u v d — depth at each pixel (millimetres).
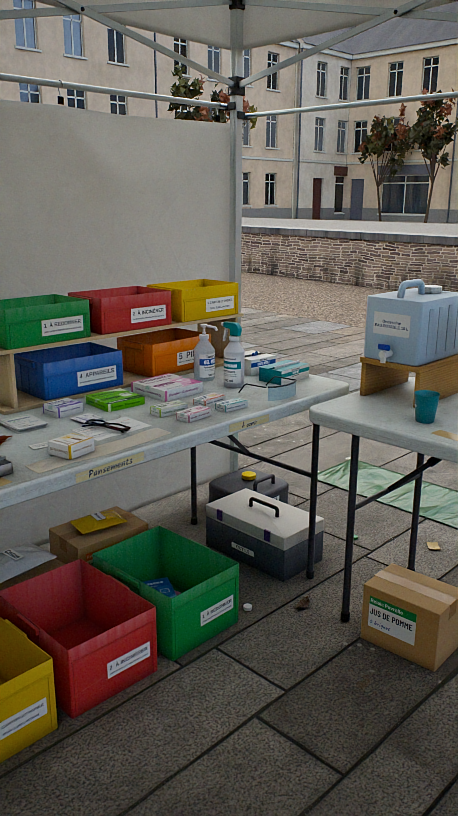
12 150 2333
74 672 1884
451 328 2268
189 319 2567
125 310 2353
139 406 2203
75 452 1753
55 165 2449
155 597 2150
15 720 1774
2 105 2278
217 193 3023
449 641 2164
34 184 2411
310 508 2557
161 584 2469
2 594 2140
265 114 2887
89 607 2346
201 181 2961
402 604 2141
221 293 2659
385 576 2265
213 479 3363
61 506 2757
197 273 3043
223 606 2286
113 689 2001
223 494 3114
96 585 2282
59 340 2193
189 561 2482
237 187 3009
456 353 2330
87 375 2299
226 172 3027
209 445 3299
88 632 2295
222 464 3386
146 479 3062
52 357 2419
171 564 2560
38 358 2383
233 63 2877
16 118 2321
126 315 2360
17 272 2432
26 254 2442
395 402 2262
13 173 2351
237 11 2813
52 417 2088
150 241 2851
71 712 1912
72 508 2795
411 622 2133
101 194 2633
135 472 3006
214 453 3333
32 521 2680
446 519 3108
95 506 2874
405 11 2332
